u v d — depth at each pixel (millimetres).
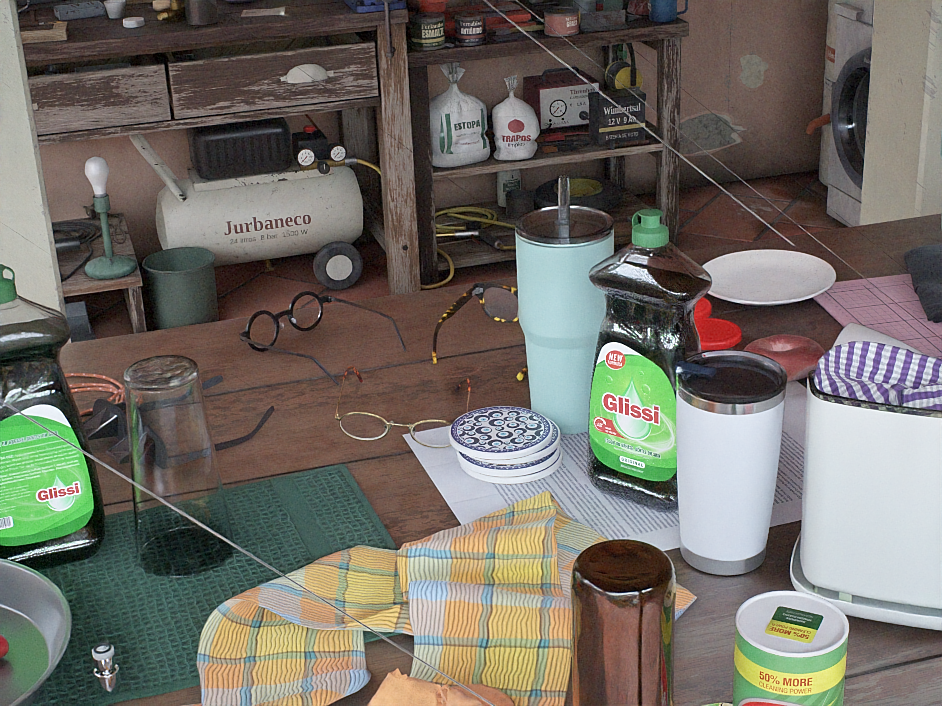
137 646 1216
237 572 1309
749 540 1265
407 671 1177
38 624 1243
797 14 4540
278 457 1503
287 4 3656
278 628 1226
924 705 1114
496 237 4183
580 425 1510
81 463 1301
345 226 3978
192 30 3436
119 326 3849
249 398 1627
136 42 3409
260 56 3537
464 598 1202
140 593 1285
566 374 1482
